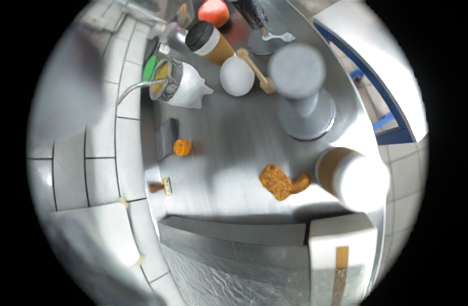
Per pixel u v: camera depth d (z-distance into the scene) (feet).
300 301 0.365
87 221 0.720
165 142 1.293
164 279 1.067
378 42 0.404
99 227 0.792
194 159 1.082
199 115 1.049
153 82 0.603
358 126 0.442
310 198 0.577
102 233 0.793
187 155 1.139
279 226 0.648
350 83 0.447
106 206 0.916
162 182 1.289
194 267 0.827
